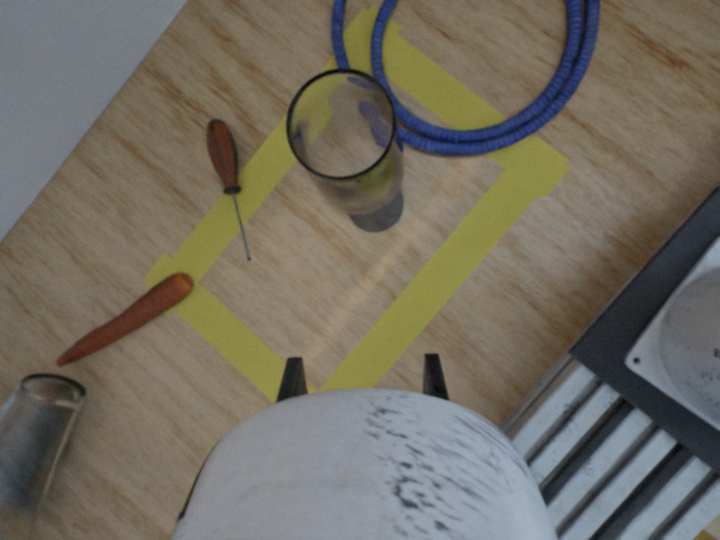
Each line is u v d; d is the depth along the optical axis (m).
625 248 0.370
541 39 0.383
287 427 0.077
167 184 0.424
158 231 0.424
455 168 0.389
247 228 0.412
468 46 0.391
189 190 0.421
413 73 0.396
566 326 0.374
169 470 0.415
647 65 0.372
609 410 0.354
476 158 0.387
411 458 0.068
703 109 0.365
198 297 0.416
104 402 0.426
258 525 0.061
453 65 0.392
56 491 0.429
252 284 0.410
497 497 0.067
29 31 0.331
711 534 0.983
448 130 0.380
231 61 0.419
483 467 0.071
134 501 0.419
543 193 0.379
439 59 0.394
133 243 0.427
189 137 0.422
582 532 0.331
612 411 0.352
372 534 0.057
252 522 0.062
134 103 0.430
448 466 0.068
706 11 0.367
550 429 0.342
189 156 0.422
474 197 0.387
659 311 0.320
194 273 0.418
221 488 0.071
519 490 0.071
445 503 0.062
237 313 0.411
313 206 0.405
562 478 0.343
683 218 0.365
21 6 0.315
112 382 0.425
